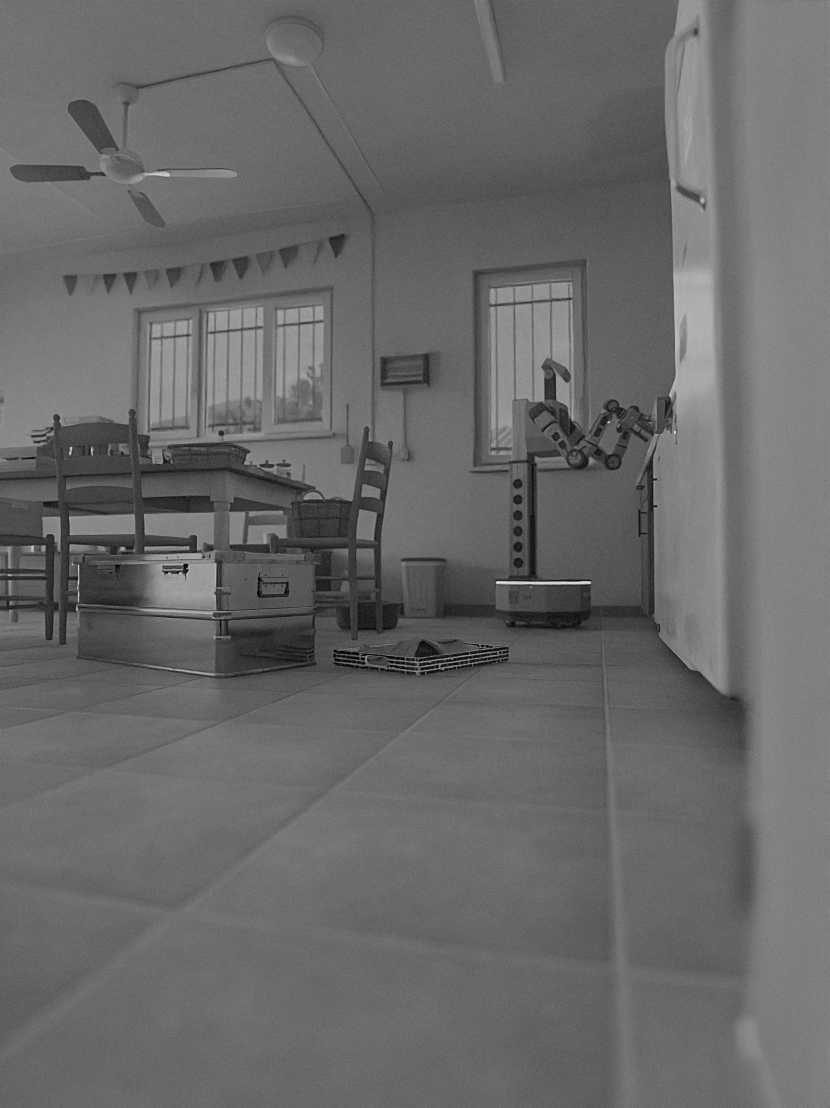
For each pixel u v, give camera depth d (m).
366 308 5.234
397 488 5.142
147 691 1.739
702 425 1.276
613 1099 0.376
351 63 3.631
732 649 1.109
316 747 1.183
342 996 0.476
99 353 5.803
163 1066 0.401
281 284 5.410
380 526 3.460
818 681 0.241
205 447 3.050
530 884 0.654
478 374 5.102
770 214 0.298
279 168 4.613
